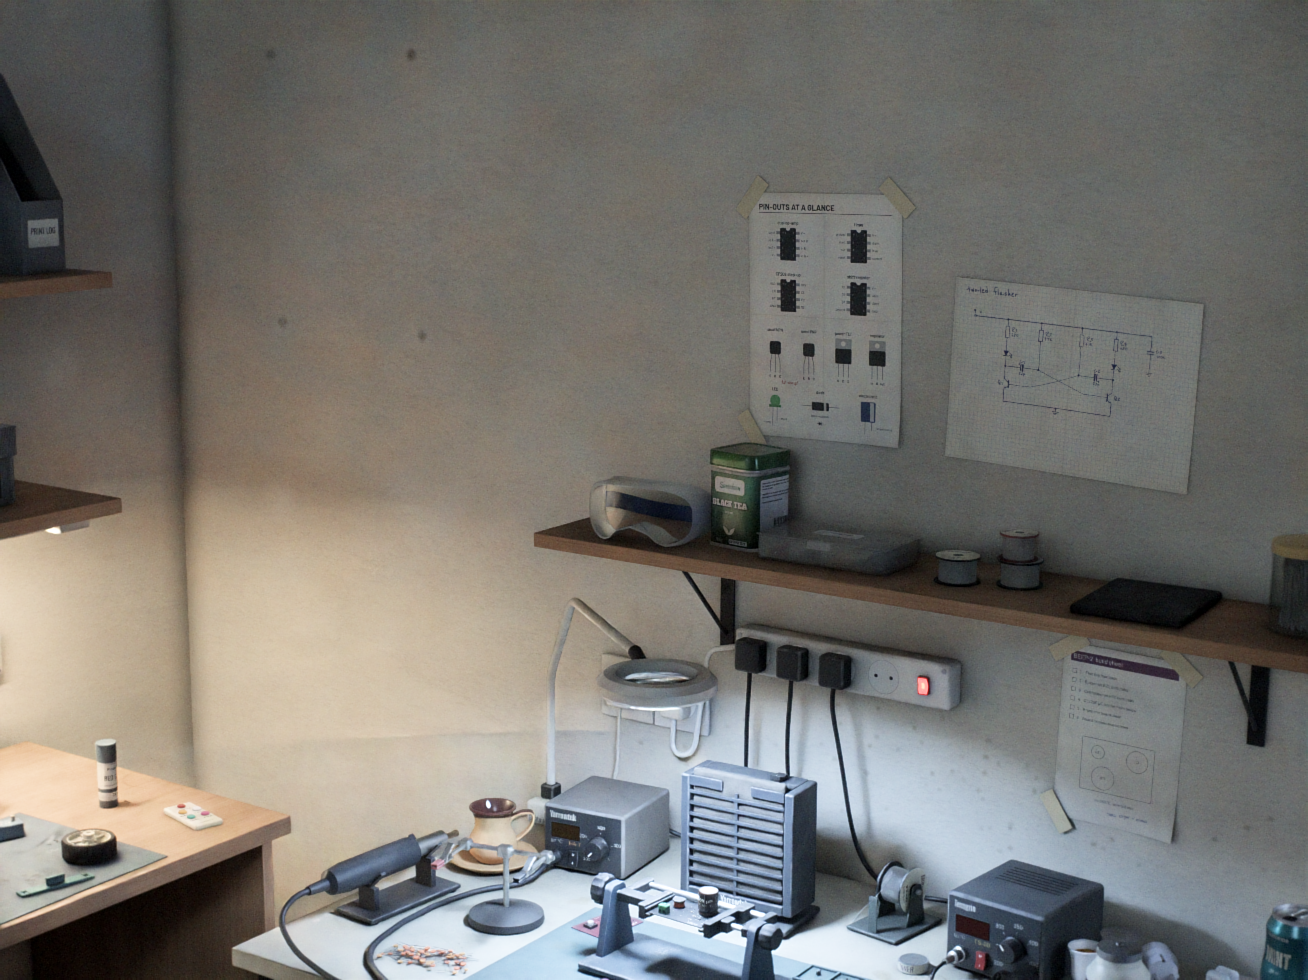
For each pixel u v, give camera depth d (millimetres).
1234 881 2376
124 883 2511
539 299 2806
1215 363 2296
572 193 2749
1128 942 2192
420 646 3024
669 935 2458
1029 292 2406
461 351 2896
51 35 2947
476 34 2797
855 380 2552
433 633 3006
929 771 2580
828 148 2525
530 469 2860
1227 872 2379
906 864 2619
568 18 2709
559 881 2627
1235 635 2175
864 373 2543
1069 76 2339
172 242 3177
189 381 3209
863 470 2567
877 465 2555
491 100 2800
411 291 2930
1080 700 2449
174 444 3228
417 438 2966
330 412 3053
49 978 3046
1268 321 2255
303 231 3028
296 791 3216
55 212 2749
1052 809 2487
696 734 2730
